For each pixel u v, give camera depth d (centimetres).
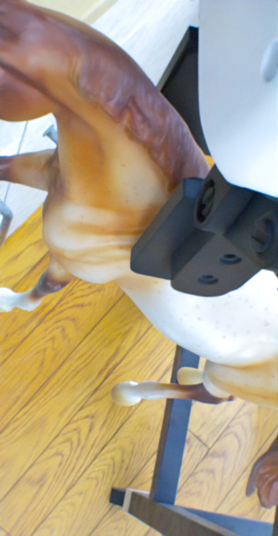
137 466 114.0
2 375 110.8
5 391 110.5
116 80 13.7
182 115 18.4
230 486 117.8
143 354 117.9
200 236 14.9
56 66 13.4
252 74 8.8
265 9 8.8
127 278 20.1
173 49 94.9
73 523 109.5
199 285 16.5
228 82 9.5
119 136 15.1
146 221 17.5
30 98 14.5
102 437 113.3
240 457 119.2
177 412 96.3
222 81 9.8
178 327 20.1
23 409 110.7
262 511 118.5
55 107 15.0
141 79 14.1
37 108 14.9
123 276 20.0
